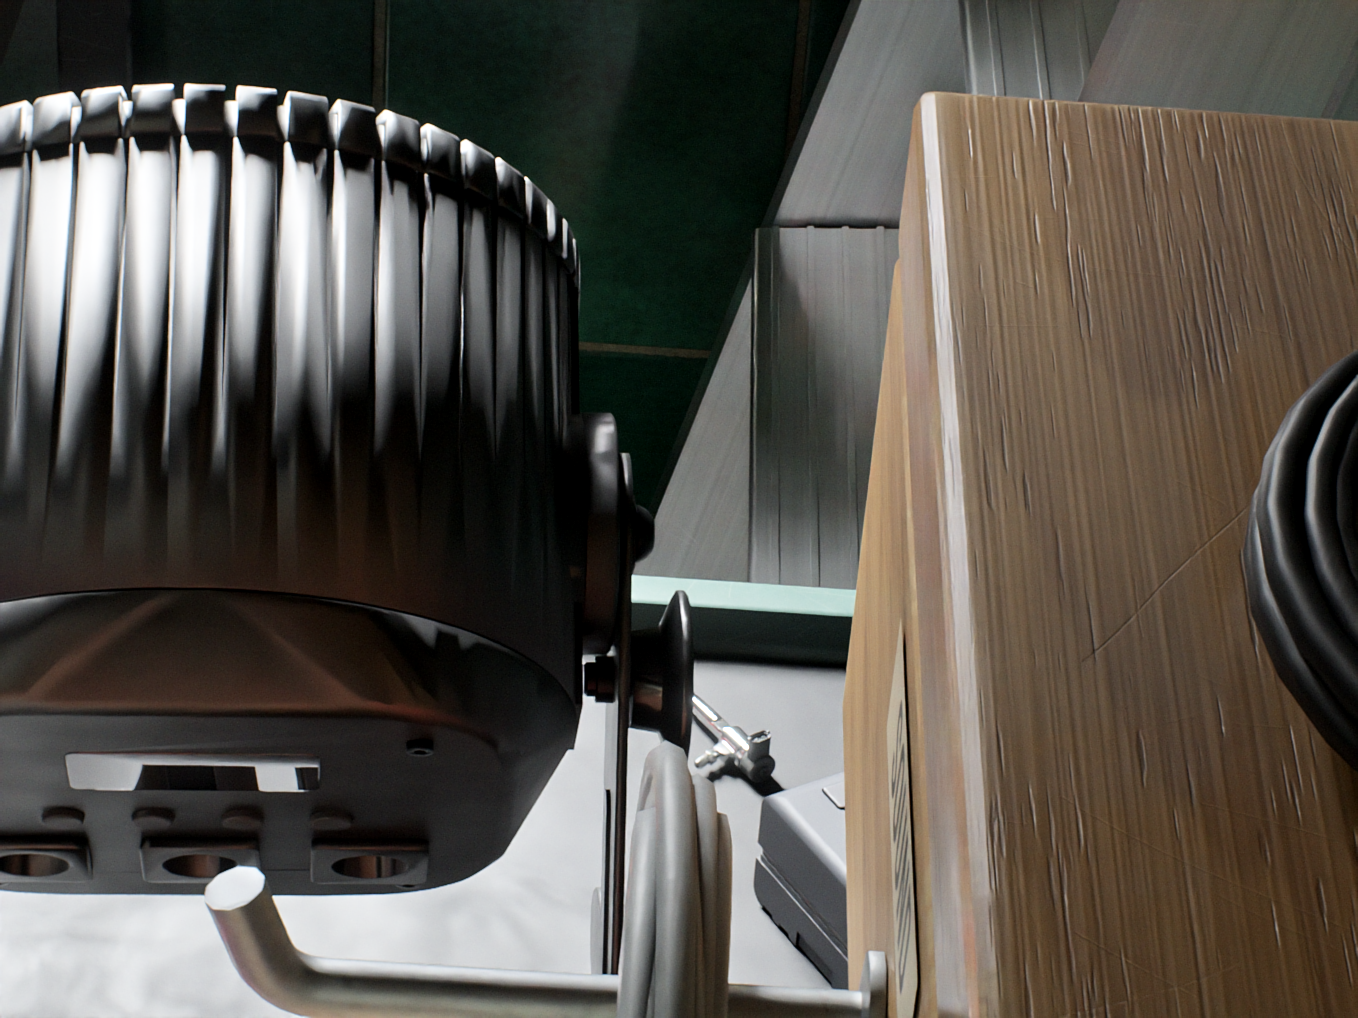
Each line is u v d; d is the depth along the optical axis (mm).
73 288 754
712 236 1830
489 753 763
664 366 1875
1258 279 366
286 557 734
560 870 955
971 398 345
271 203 763
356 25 1767
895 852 349
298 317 755
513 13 1761
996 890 289
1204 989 282
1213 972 283
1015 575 323
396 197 776
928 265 366
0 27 1298
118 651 730
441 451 762
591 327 1862
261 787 779
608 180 1813
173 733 747
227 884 349
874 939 372
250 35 1771
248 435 741
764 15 1759
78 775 769
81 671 731
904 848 340
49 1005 901
